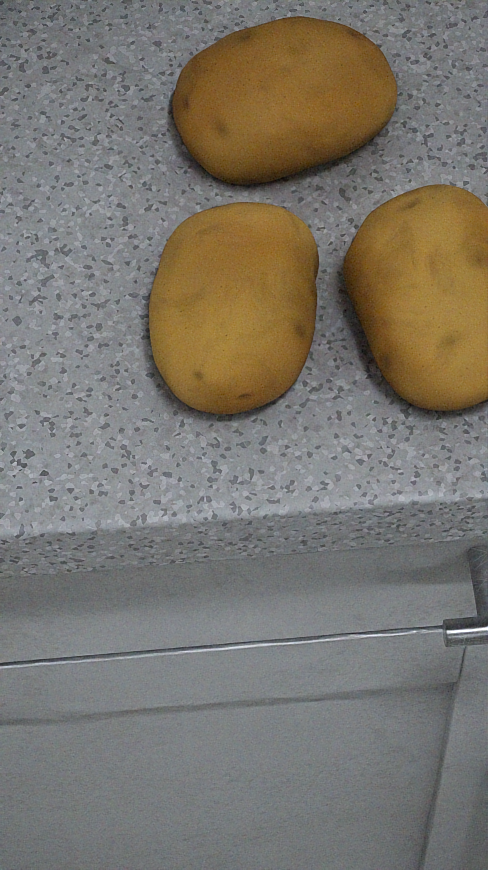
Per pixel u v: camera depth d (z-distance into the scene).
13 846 1.237
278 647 1.028
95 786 1.173
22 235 0.911
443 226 0.848
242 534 0.856
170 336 0.841
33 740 1.114
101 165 0.929
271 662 1.042
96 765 1.149
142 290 0.896
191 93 0.900
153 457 0.856
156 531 0.848
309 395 0.871
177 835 1.245
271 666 1.046
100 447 0.859
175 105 0.911
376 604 0.999
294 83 0.889
